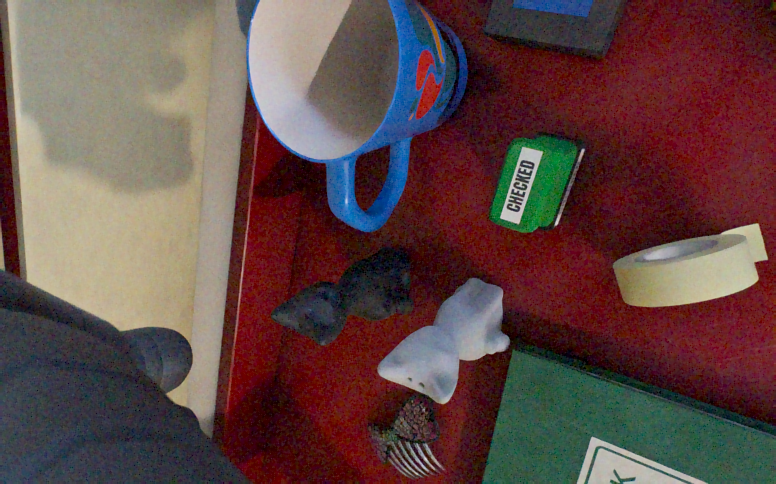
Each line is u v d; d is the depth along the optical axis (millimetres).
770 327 218
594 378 247
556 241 263
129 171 223
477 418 313
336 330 235
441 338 214
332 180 230
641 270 198
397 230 319
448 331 237
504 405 278
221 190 304
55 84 183
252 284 342
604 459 252
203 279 318
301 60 241
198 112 244
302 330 241
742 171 212
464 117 278
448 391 199
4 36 169
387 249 317
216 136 285
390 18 256
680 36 215
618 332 254
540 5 228
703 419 222
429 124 251
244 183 308
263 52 221
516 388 272
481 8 261
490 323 270
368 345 353
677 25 215
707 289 184
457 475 332
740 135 210
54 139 190
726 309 226
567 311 267
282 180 330
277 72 230
